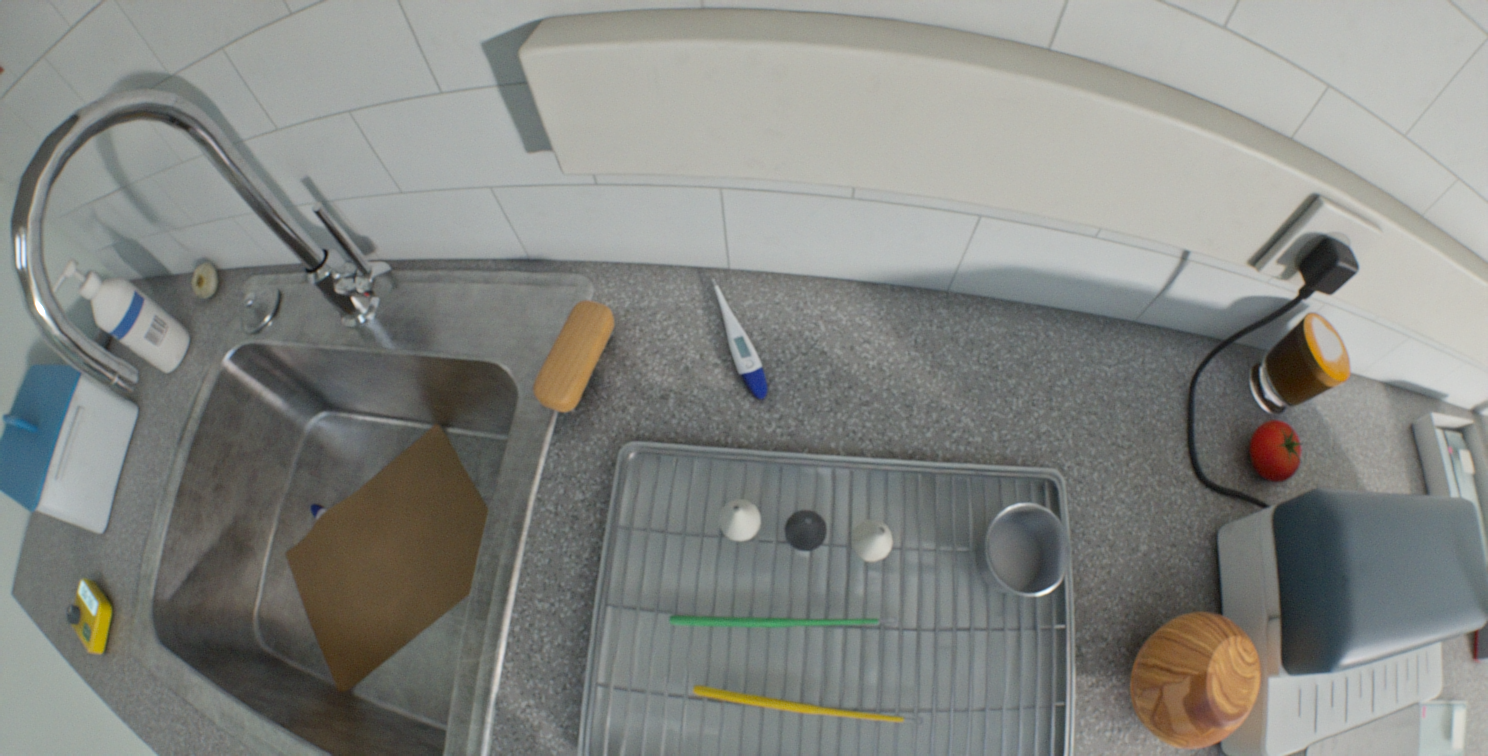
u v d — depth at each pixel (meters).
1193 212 0.282
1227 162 0.239
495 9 0.254
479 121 0.338
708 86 0.266
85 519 0.332
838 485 0.402
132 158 0.304
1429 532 0.236
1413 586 0.221
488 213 0.434
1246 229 0.279
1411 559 0.230
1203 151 0.239
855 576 0.376
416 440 0.602
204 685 0.313
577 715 0.338
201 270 0.476
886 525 0.367
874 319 0.465
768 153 0.307
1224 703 0.248
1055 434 0.422
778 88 0.263
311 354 0.479
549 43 0.246
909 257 0.442
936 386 0.439
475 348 0.454
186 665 0.320
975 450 0.417
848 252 0.447
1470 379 0.370
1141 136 0.244
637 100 0.277
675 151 0.311
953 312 0.468
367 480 0.581
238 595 0.477
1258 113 0.235
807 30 0.244
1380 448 0.409
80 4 0.135
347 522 0.552
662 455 0.408
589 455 0.416
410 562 0.541
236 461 0.488
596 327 0.423
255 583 0.508
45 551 0.340
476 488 0.579
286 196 0.402
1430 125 0.167
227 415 0.473
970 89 0.246
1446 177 0.189
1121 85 0.237
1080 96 0.233
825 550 0.383
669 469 0.408
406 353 0.457
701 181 0.389
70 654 0.292
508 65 0.295
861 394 0.436
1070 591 0.350
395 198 0.415
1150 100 0.233
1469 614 0.203
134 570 0.352
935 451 0.417
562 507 0.400
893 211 0.396
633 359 0.450
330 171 0.376
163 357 0.433
